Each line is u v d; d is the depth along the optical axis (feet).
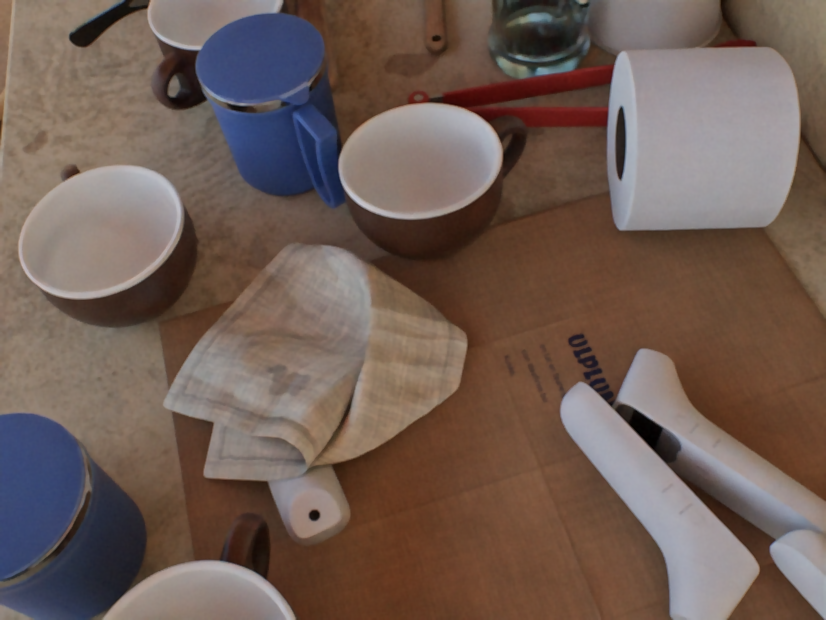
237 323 1.829
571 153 2.042
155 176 1.812
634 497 1.469
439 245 1.739
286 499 1.478
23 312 1.922
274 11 2.077
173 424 1.735
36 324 1.901
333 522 1.446
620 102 1.772
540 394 1.690
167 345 1.828
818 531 1.387
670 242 1.863
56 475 1.328
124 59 2.372
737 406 1.640
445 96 2.081
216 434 1.668
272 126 1.829
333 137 1.757
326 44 2.219
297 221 2.000
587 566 1.499
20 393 1.806
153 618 1.396
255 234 1.989
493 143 1.779
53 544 1.272
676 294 1.789
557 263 1.858
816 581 1.330
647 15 2.098
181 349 1.820
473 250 1.897
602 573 1.491
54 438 1.365
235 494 1.629
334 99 2.214
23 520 1.292
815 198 1.908
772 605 1.438
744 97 1.590
